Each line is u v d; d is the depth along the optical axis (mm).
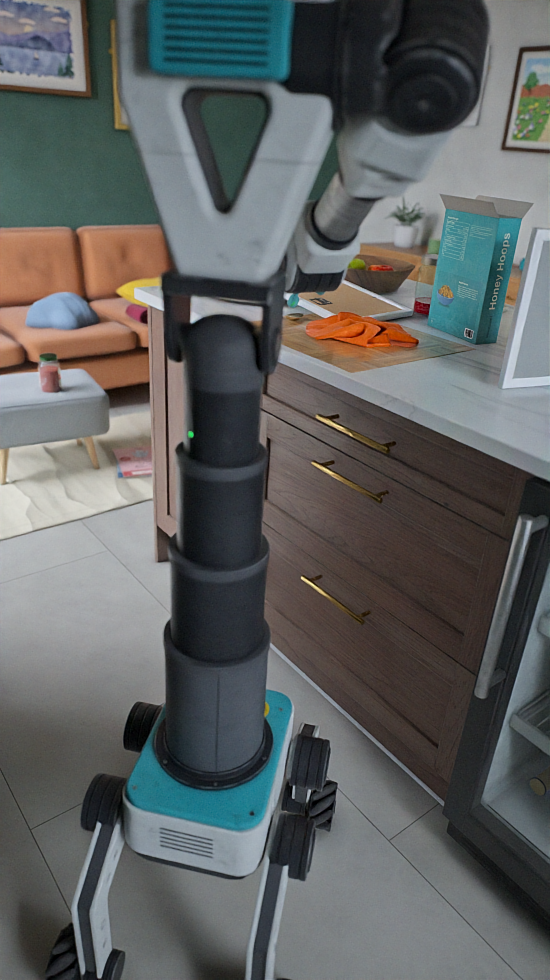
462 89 655
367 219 4887
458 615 1289
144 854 1103
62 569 2267
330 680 1785
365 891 1358
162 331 1915
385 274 1958
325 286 1045
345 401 1384
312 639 1700
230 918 1295
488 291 1520
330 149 4725
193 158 731
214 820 1025
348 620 1566
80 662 1883
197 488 876
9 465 2900
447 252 1607
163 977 1199
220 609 944
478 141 4060
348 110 693
